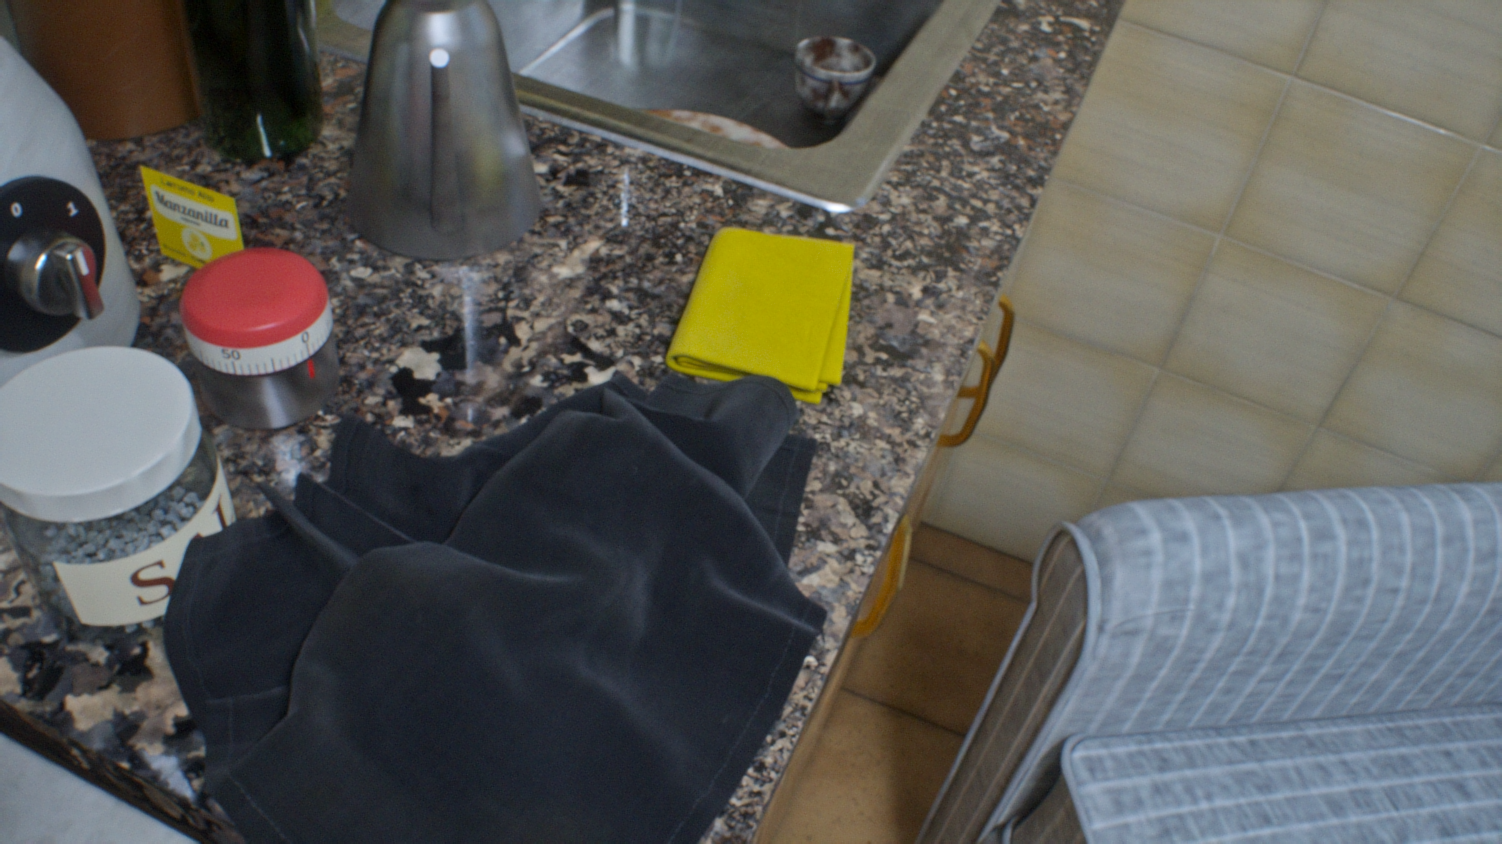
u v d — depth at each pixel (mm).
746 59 1157
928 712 1528
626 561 459
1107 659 909
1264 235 1275
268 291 489
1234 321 1356
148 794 409
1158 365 1434
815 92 1058
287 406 510
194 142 663
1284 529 902
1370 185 1192
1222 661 936
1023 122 797
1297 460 1445
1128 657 911
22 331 452
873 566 511
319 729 395
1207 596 890
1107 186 1309
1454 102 1105
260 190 638
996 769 1070
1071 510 1635
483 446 492
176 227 568
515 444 514
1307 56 1134
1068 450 1570
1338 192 1211
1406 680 1024
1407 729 1042
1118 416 1505
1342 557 907
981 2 917
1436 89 1105
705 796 420
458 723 407
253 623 446
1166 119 1233
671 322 604
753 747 441
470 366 563
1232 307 1346
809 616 483
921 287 652
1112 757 972
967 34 872
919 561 1705
